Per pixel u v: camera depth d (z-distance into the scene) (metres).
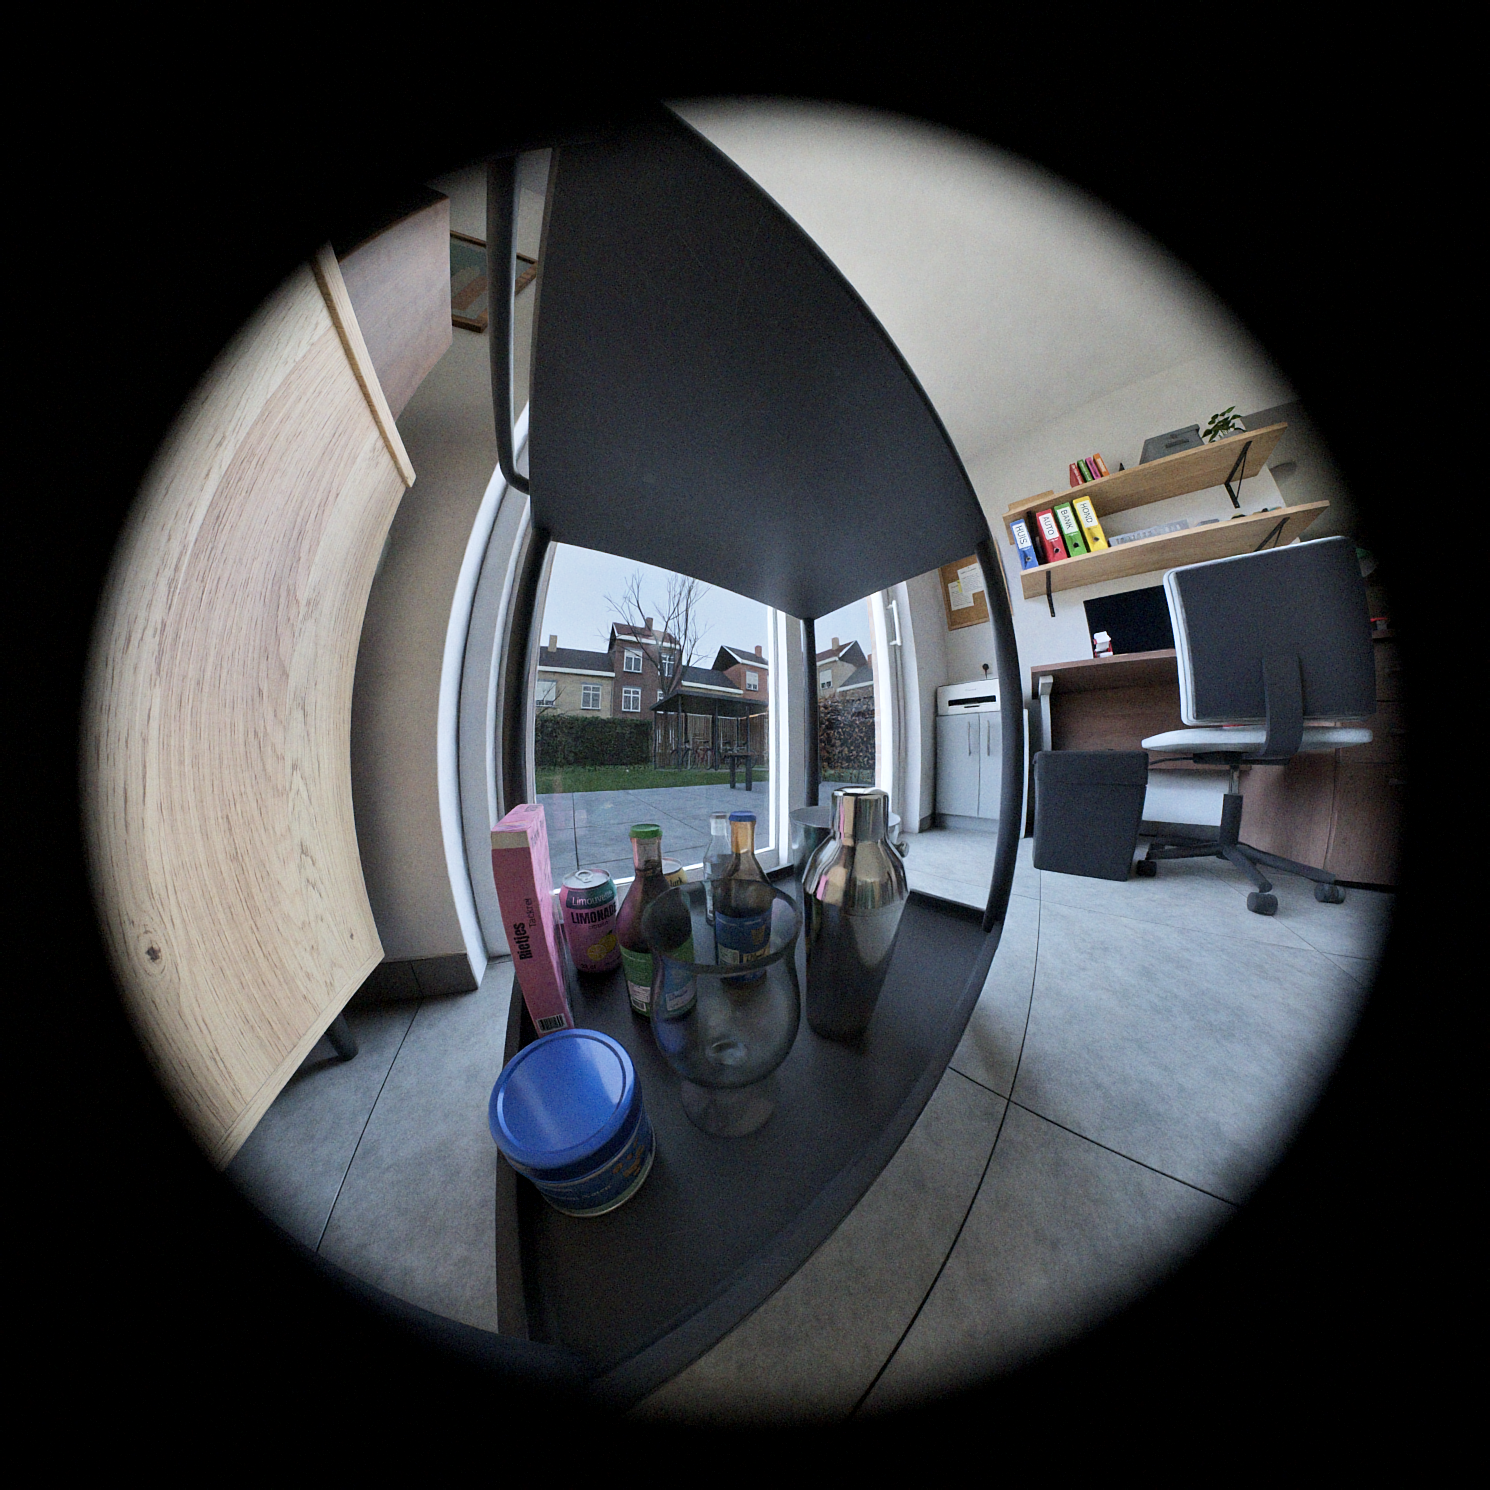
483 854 0.364
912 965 0.255
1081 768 0.540
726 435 0.176
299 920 0.088
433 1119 0.097
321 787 0.136
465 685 0.344
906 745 1.255
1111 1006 0.174
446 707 0.297
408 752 0.250
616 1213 0.053
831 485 0.230
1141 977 0.184
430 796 0.269
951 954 0.259
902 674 1.251
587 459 0.182
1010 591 1.162
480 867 0.359
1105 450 0.512
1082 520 0.634
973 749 1.127
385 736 0.230
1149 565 0.528
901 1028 0.176
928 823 1.280
